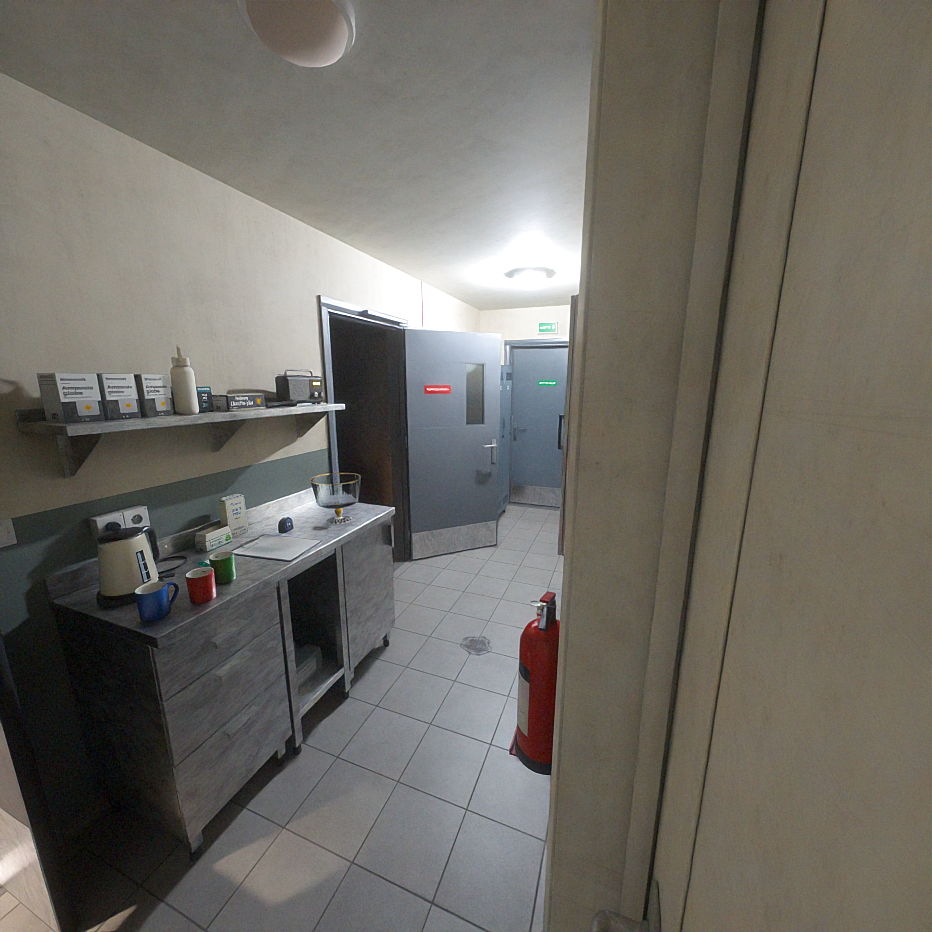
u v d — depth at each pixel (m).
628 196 0.358
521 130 1.403
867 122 0.148
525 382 5.052
